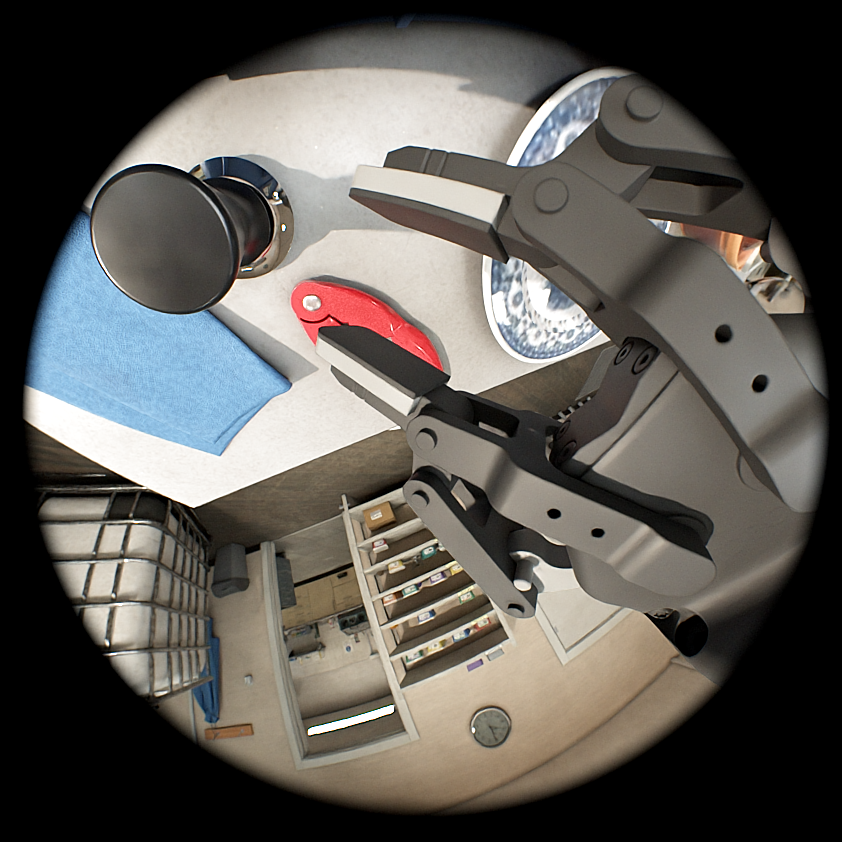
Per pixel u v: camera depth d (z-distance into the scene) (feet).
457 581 6.110
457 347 0.749
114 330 0.295
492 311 0.598
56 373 0.266
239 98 0.184
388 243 0.448
